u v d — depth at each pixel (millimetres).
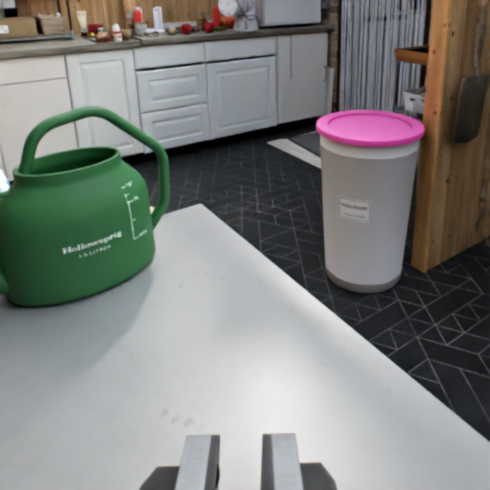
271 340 457
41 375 418
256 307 504
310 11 3955
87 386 406
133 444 355
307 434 362
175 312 496
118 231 524
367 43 4351
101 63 3035
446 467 337
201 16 3643
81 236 496
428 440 357
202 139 3606
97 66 3022
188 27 3329
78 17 3366
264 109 3885
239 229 2509
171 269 570
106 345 452
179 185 3053
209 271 566
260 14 3749
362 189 1812
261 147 3743
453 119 1970
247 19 3598
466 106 1879
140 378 414
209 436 94
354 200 1839
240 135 4036
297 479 83
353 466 338
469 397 1494
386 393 398
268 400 392
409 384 407
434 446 353
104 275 522
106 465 340
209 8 4069
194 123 3533
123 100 3175
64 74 2915
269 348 447
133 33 3435
